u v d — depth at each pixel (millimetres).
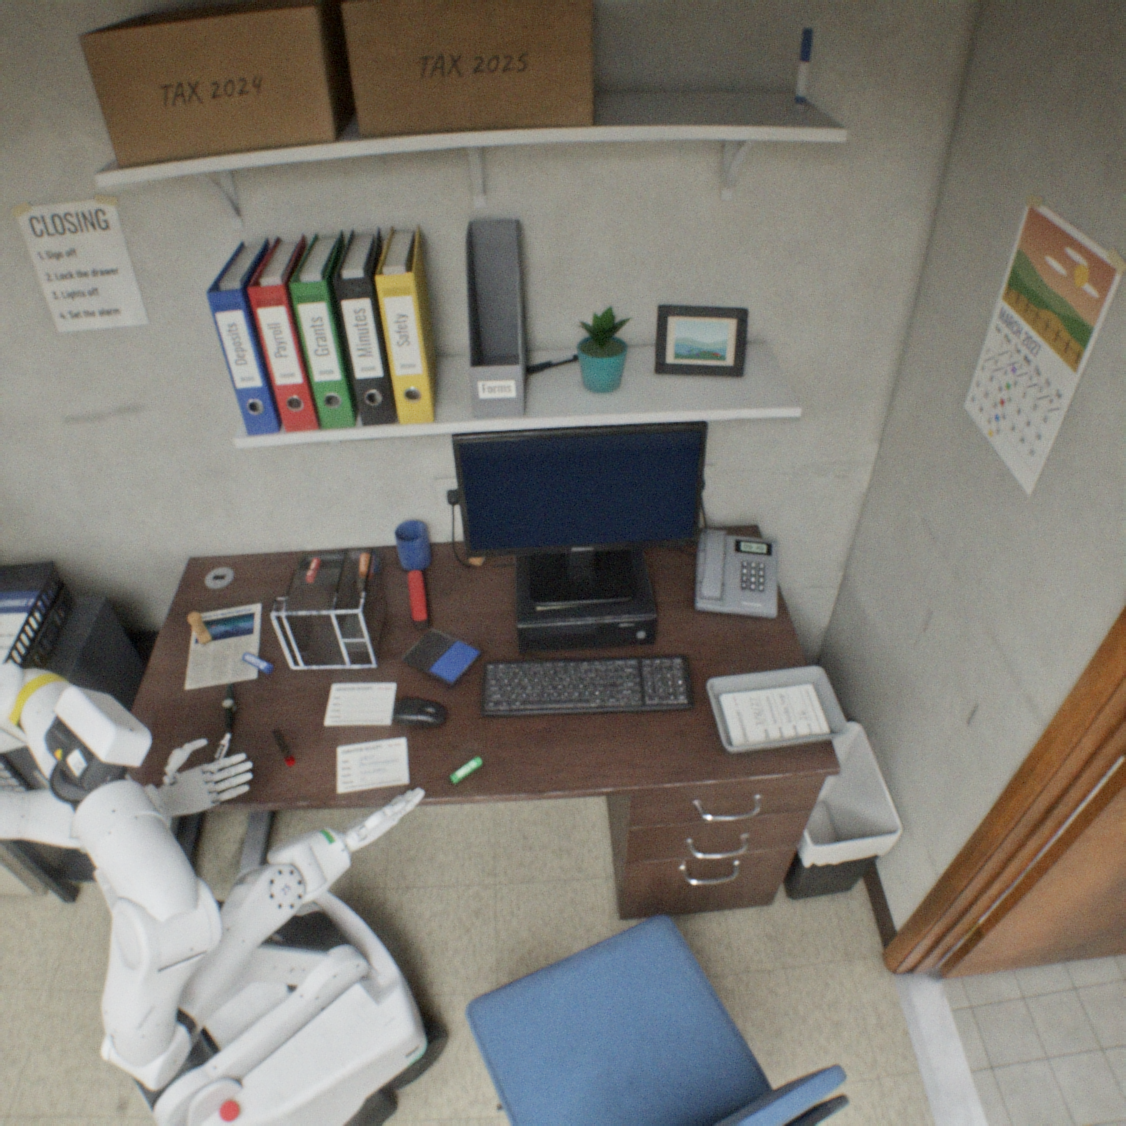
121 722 959
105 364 1657
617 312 1663
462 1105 1715
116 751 938
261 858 2166
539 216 1513
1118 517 1066
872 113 1389
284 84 1087
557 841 2234
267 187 1433
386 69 1089
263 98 1098
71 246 1467
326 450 1857
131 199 1420
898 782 1891
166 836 918
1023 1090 1662
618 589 1768
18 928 2013
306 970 1506
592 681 1696
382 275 1311
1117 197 996
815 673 1683
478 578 1964
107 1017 872
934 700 1695
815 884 1995
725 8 1260
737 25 1280
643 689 1684
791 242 1568
